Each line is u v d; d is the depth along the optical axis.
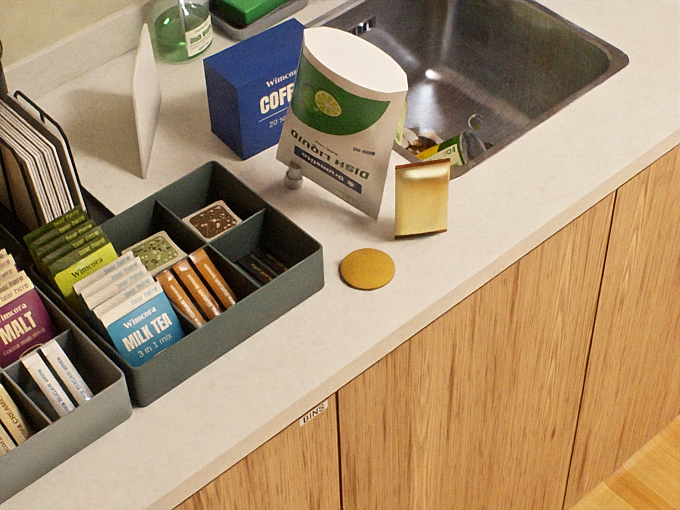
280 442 1.381
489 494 1.861
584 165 1.563
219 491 1.350
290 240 1.441
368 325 1.397
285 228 1.436
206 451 1.290
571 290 1.680
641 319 1.901
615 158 1.571
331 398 1.406
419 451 1.626
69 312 1.344
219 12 1.767
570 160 1.570
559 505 2.089
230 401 1.331
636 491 2.287
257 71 1.521
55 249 1.371
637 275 1.803
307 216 1.513
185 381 1.350
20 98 1.647
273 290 1.368
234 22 1.753
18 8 1.582
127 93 1.672
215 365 1.364
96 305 1.318
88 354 1.331
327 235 1.491
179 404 1.330
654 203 1.712
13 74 1.620
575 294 1.695
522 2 1.792
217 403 1.330
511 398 1.733
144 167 1.551
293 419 1.347
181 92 1.671
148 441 1.299
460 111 1.927
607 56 1.709
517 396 1.743
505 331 1.611
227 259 1.393
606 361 1.895
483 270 1.457
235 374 1.355
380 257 1.456
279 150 1.522
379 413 1.500
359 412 1.465
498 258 1.466
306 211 1.518
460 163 1.618
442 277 1.443
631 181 1.628
